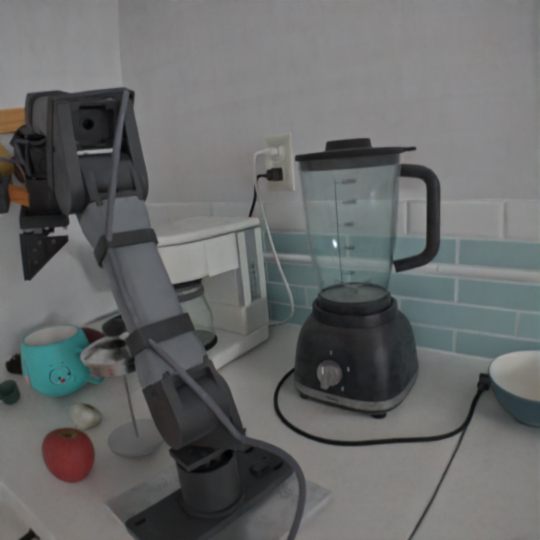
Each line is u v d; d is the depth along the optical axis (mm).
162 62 978
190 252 697
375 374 567
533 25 548
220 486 405
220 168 961
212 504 406
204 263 725
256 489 444
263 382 711
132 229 433
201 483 398
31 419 633
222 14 850
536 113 585
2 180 620
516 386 588
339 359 583
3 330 880
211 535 390
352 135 765
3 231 866
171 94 988
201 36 895
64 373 667
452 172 685
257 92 854
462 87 639
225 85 894
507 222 646
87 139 460
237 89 879
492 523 378
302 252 881
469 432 536
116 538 399
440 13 619
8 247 880
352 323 582
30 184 609
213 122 938
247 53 843
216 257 738
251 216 861
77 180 415
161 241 668
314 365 608
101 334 826
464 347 738
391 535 389
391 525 403
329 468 500
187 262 698
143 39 995
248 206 929
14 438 577
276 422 599
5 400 664
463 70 630
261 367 764
